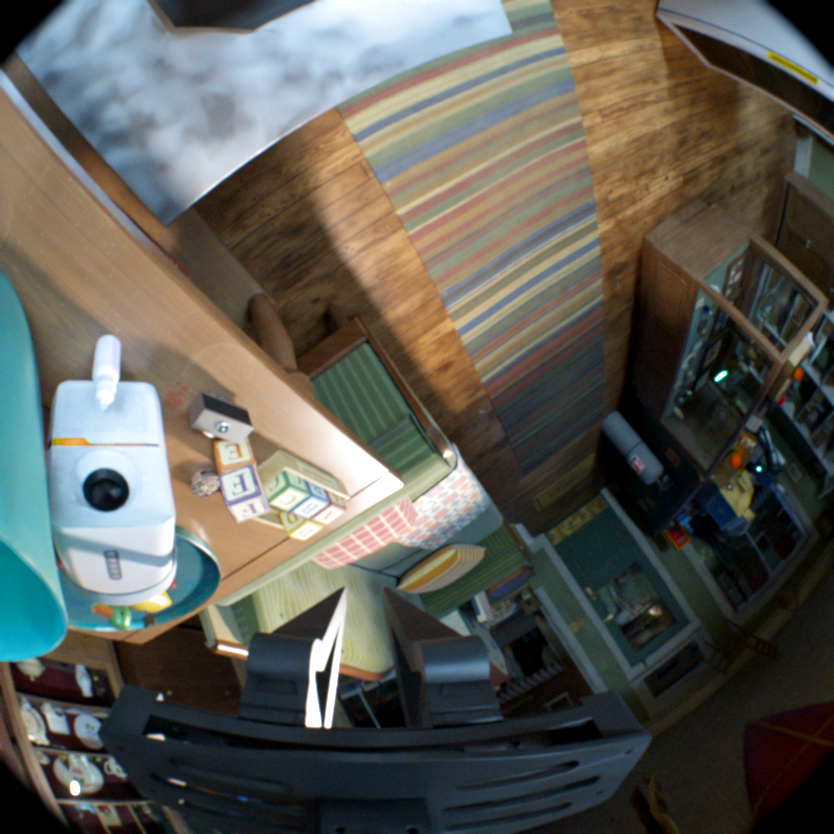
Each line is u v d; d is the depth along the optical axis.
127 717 0.072
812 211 1.880
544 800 0.078
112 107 0.254
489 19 0.348
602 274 1.877
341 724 3.102
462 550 2.026
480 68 0.917
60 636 0.171
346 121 0.915
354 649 1.404
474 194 1.262
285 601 1.202
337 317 1.292
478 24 0.351
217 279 0.889
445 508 1.745
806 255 2.243
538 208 1.413
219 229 0.984
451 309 1.607
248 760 0.065
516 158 1.212
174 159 0.342
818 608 2.565
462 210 1.292
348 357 1.140
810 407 3.160
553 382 2.388
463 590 2.306
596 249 1.718
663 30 0.889
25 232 0.197
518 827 0.081
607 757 0.077
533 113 1.095
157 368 0.362
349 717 3.021
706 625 3.770
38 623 0.185
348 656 1.370
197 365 0.385
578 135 1.219
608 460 4.192
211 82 0.297
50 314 0.259
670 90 1.153
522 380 2.213
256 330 0.895
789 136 1.634
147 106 0.279
